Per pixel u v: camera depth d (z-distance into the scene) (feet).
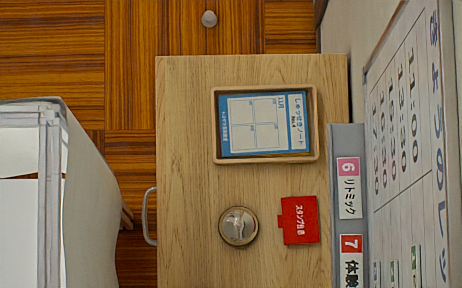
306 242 8.399
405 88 5.901
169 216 8.488
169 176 8.530
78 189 6.216
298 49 11.347
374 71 7.063
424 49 5.332
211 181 8.525
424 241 5.411
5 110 5.769
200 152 8.555
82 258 6.429
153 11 11.401
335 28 9.761
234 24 11.383
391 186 6.440
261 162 8.443
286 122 8.497
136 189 11.154
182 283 8.420
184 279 8.424
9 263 8.626
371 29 7.483
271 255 8.448
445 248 4.901
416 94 5.574
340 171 7.394
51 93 11.286
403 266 6.045
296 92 8.528
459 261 4.716
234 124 8.495
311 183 8.522
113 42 11.357
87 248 6.773
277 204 8.501
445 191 4.786
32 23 11.385
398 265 6.211
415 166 5.637
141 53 11.342
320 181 8.524
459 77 4.768
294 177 8.529
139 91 11.289
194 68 8.644
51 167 5.732
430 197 5.243
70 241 5.960
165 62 8.650
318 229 8.413
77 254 6.209
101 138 11.224
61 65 11.325
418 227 5.572
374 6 7.316
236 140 8.478
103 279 7.485
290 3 11.413
